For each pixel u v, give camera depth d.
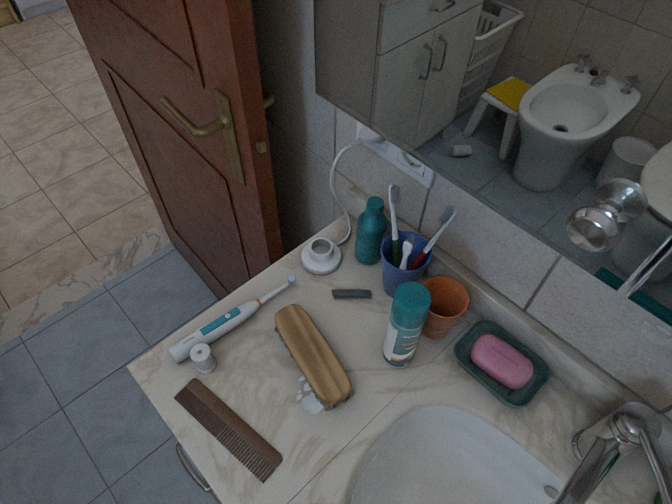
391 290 0.738
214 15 0.593
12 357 1.589
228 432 0.625
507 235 0.619
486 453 0.698
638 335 0.550
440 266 0.741
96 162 2.181
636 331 0.549
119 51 1.006
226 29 0.589
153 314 1.697
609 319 0.569
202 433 0.625
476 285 0.704
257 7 0.756
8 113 2.394
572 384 0.659
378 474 0.699
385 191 0.772
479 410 0.649
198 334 0.684
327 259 0.777
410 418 0.673
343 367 0.649
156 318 1.688
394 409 0.648
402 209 0.765
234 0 0.561
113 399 1.507
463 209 0.655
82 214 1.985
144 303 1.725
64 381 1.541
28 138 2.278
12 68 2.642
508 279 0.666
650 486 0.593
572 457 0.613
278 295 0.758
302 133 0.869
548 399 0.660
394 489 0.705
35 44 2.799
